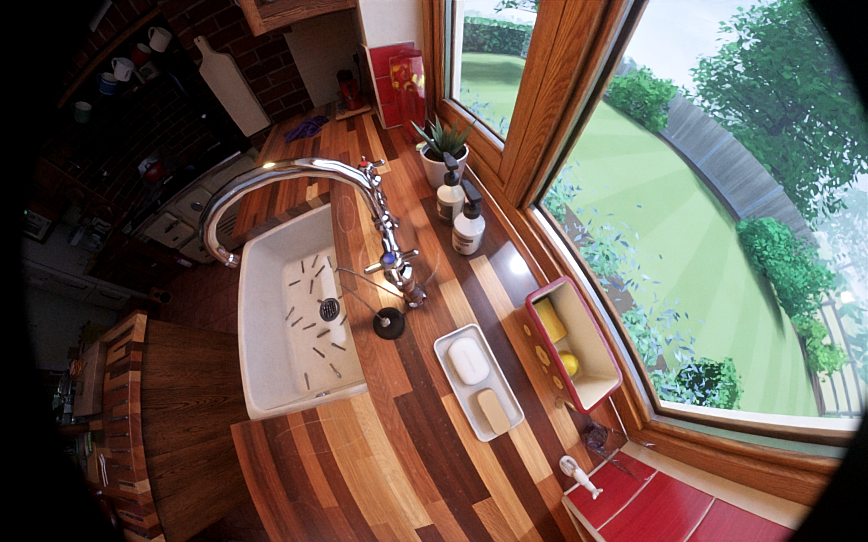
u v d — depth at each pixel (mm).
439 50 399
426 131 646
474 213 303
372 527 159
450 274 395
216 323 1021
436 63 448
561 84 178
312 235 584
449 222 430
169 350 339
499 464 235
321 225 570
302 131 641
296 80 645
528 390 298
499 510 189
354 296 364
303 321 542
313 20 438
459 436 260
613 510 119
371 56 400
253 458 181
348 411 265
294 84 656
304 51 543
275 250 540
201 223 116
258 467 175
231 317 1069
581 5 93
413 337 336
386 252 211
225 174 776
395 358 317
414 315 355
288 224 494
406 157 566
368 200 227
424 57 468
